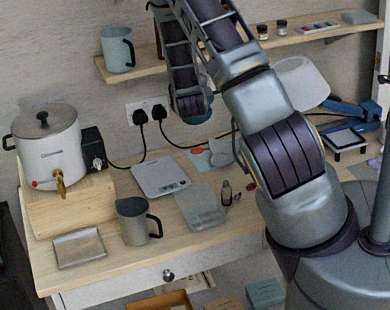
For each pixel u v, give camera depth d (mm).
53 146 1298
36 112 1371
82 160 1400
